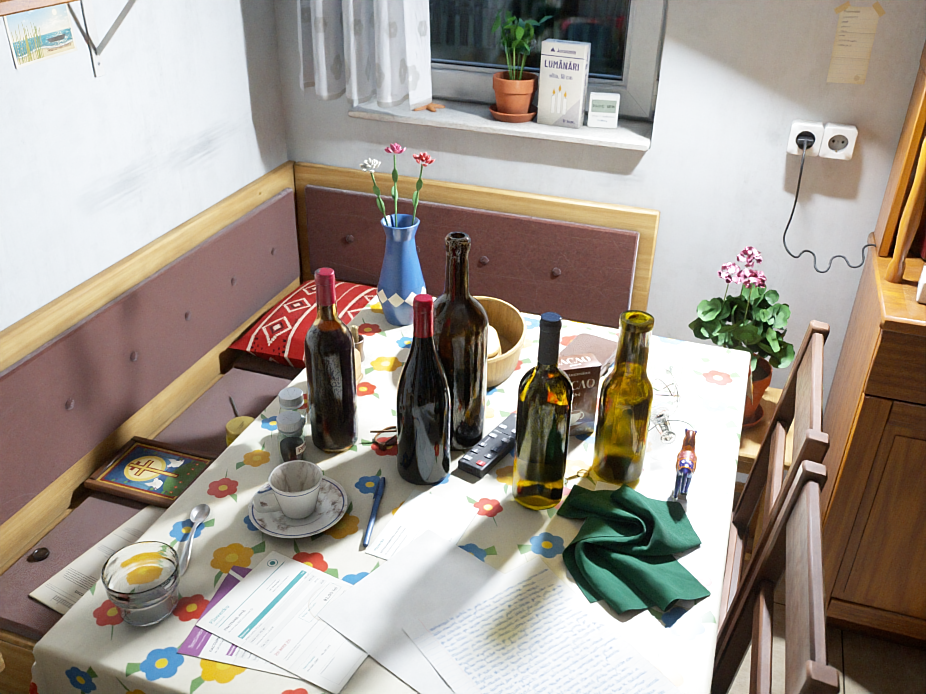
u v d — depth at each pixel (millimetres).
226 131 2066
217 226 2042
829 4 1767
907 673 1948
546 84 2066
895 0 1727
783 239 1913
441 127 2140
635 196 2089
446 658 1031
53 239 1605
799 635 935
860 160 1886
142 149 1794
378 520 1241
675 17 1874
